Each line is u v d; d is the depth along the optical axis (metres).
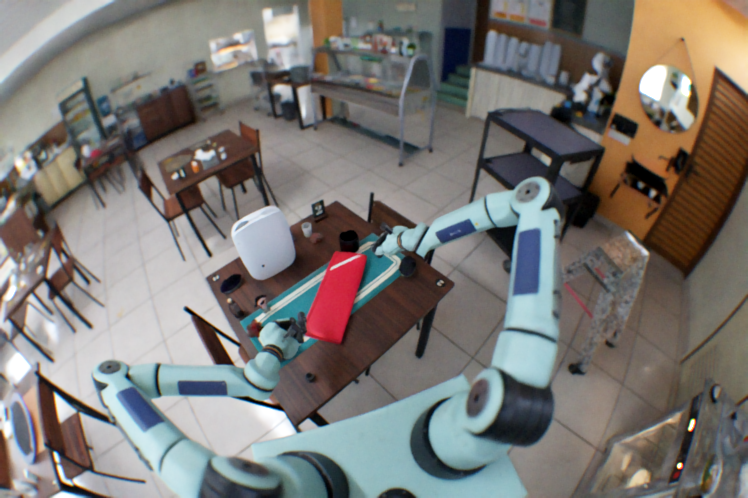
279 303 1.068
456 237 0.711
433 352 1.668
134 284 2.030
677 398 1.088
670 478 0.372
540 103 3.470
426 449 0.434
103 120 3.551
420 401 0.554
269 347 0.662
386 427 0.516
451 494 0.408
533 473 1.082
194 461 0.284
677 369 1.281
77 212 2.990
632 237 1.279
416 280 1.145
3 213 1.505
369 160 3.383
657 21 1.060
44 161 2.742
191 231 2.530
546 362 0.362
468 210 0.666
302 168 3.297
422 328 1.393
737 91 0.684
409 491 0.415
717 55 0.690
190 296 1.966
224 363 0.874
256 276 1.114
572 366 1.448
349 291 1.073
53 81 2.315
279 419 1.368
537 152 3.633
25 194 1.925
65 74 2.497
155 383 0.453
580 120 2.201
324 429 0.512
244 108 5.400
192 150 2.205
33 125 2.320
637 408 1.191
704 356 1.007
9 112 1.536
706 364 0.951
